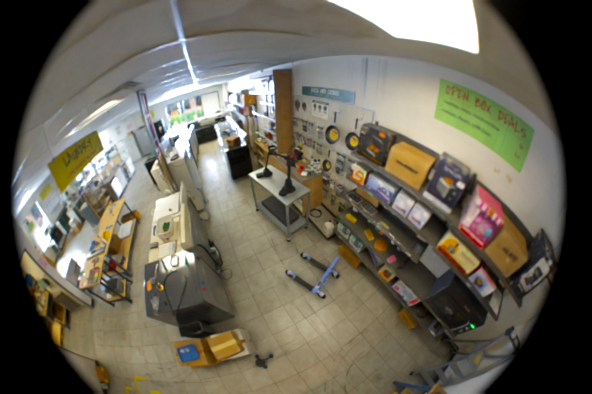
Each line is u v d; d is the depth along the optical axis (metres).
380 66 1.158
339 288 2.056
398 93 1.158
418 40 0.418
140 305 1.506
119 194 3.817
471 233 0.624
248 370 1.122
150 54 0.485
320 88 2.085
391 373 0.848
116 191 3.639
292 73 2.427
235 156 3.967
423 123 1.066
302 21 0.569
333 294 1.992
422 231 1.080
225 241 2.777
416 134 1.183
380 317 1.590
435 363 0.648
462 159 0.814
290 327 1.646
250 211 3.385
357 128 1.825
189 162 3.087
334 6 0.349
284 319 1.740
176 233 1.787
